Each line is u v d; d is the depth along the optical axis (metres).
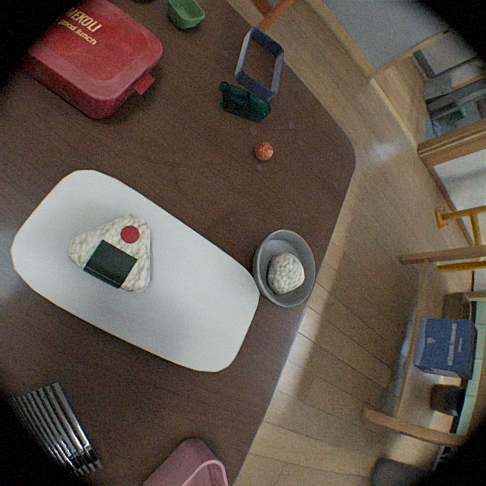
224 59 0.386
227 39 0.396
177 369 0.279
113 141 0.277
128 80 0.246
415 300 2.160
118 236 0.229
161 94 0.318
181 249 0.293
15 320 0.204
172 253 0.288
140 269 0.235
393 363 1.835
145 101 0.304
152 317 0.266
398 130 2.523
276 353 0.356
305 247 0.369
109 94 0.234
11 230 0.212
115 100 0.244
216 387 0.301
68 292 0.223
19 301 0.208
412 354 1.572
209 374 0.299
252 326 0.341
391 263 2.002
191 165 0.327
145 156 0.296
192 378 0.287
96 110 0.251
